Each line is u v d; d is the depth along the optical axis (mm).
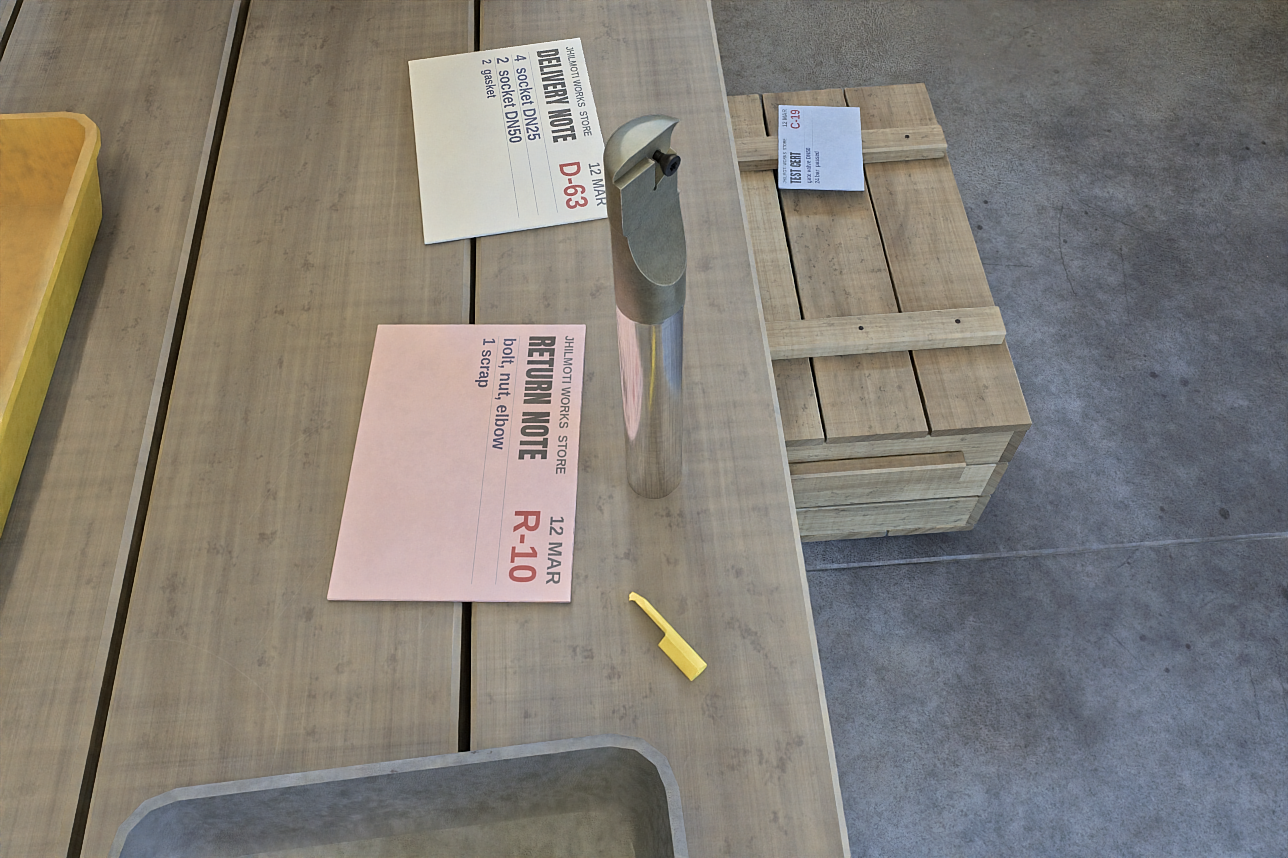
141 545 477
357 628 450
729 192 578
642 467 456
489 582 456
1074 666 1307
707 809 407
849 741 1267
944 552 1393
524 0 671
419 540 468
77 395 518
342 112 621
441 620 451
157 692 438
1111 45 1911
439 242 565
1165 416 1494
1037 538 1400
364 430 499
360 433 499
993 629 1335
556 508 474
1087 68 1881
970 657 1317
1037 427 1491
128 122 622
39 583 465
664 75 629
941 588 1367
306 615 454
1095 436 1480
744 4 2004
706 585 456
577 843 397
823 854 397
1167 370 1535
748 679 433
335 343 531
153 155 607
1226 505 1417
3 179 574
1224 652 1311
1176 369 1535
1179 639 1321
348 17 668
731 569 460
